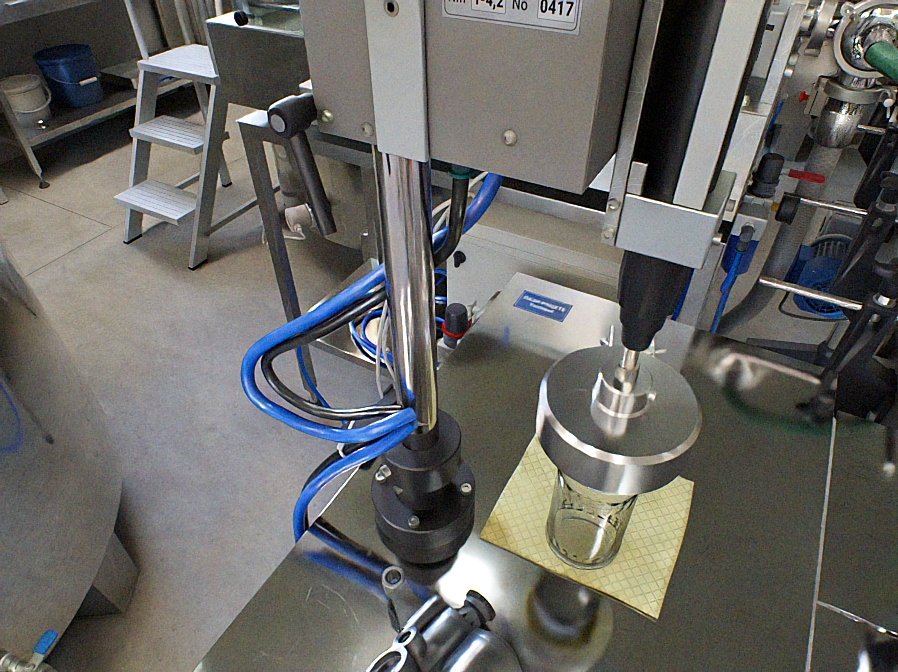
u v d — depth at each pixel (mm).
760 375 735
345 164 1931
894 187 844
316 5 284
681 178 292
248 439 1739
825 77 868
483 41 253
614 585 534
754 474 626
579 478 424
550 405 431
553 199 971
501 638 455
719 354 764
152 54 3621
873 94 830
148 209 2324
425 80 277
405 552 565
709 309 2165
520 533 575
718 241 306
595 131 258
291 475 1643
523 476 624
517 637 505
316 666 489
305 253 2468
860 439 658
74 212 2752
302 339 491
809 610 518
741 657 490
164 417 1806
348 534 580
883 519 583
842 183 2884
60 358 1234
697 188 291
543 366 751
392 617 519
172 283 2322
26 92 2829
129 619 1349
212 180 2322
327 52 297
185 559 1459
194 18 3862
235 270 2383
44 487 1079
